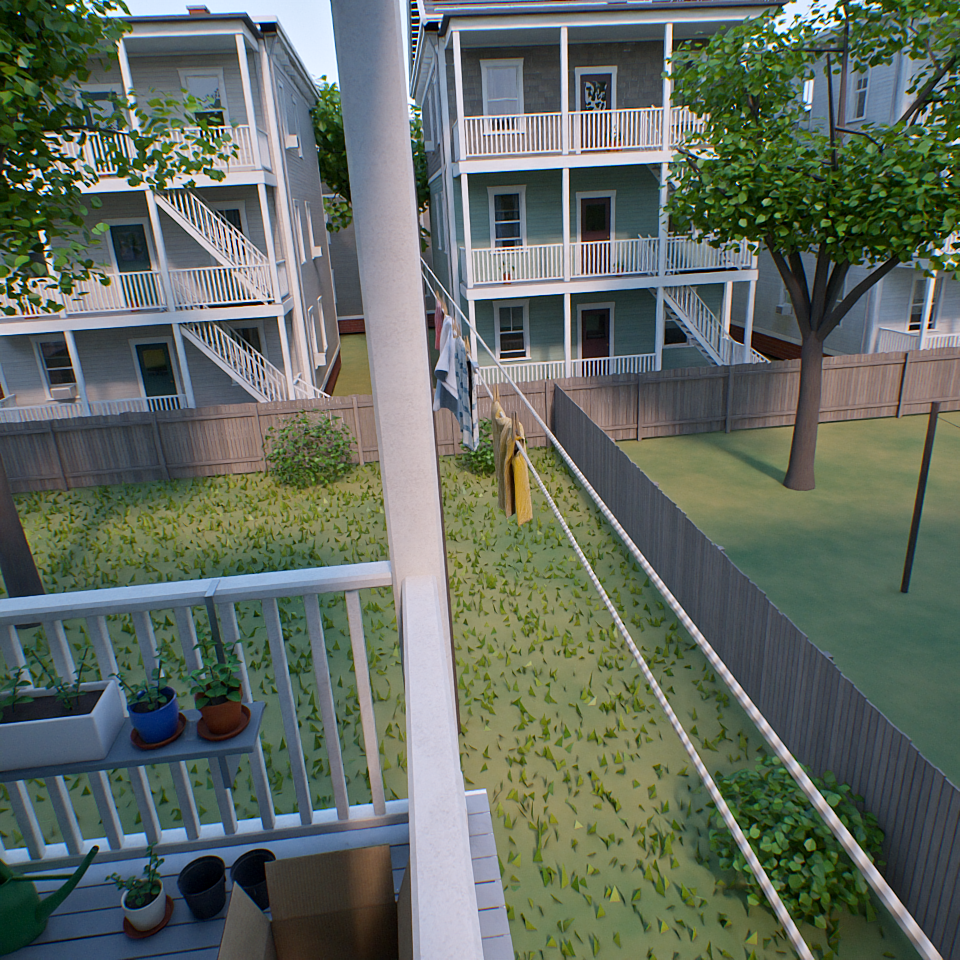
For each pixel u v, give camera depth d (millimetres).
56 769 1763
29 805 2096
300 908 1694
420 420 1758
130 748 1818
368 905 1712
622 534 665
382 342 1685
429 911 982
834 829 346
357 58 1485
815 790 368
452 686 2037
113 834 2135
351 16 1458
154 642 1963
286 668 2022
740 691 444
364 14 1460
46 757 1765
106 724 1809
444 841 1090
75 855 2141
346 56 1481
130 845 2164
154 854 2049
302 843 2278
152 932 1996
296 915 1695
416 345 1696
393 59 1492
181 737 1846
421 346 1698
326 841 2280
